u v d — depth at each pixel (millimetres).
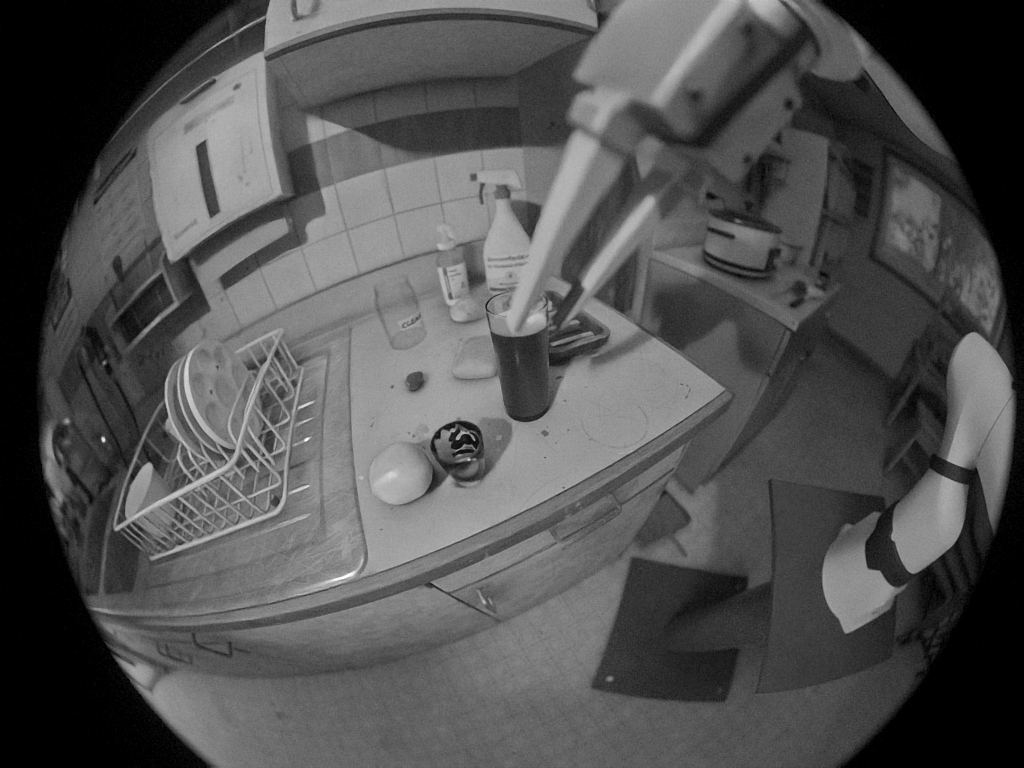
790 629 194
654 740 444
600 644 770
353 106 336
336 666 516
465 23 167
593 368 422
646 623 791
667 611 809
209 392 246
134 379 298
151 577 128
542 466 308
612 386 391
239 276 414
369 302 612
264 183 284
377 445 342
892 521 138
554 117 531
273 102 212
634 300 1051
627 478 314
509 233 539
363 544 244
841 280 1685
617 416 351
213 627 139
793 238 969
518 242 549
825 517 290
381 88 333
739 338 732
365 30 121
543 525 280
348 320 609
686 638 588
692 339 908
